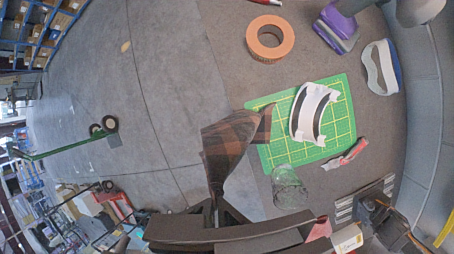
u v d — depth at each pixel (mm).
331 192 339
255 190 1353
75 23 1534
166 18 1235
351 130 302
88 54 1526
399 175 279
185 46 1249
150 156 1525
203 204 87
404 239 104
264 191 375
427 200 155
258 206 1380
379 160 294
